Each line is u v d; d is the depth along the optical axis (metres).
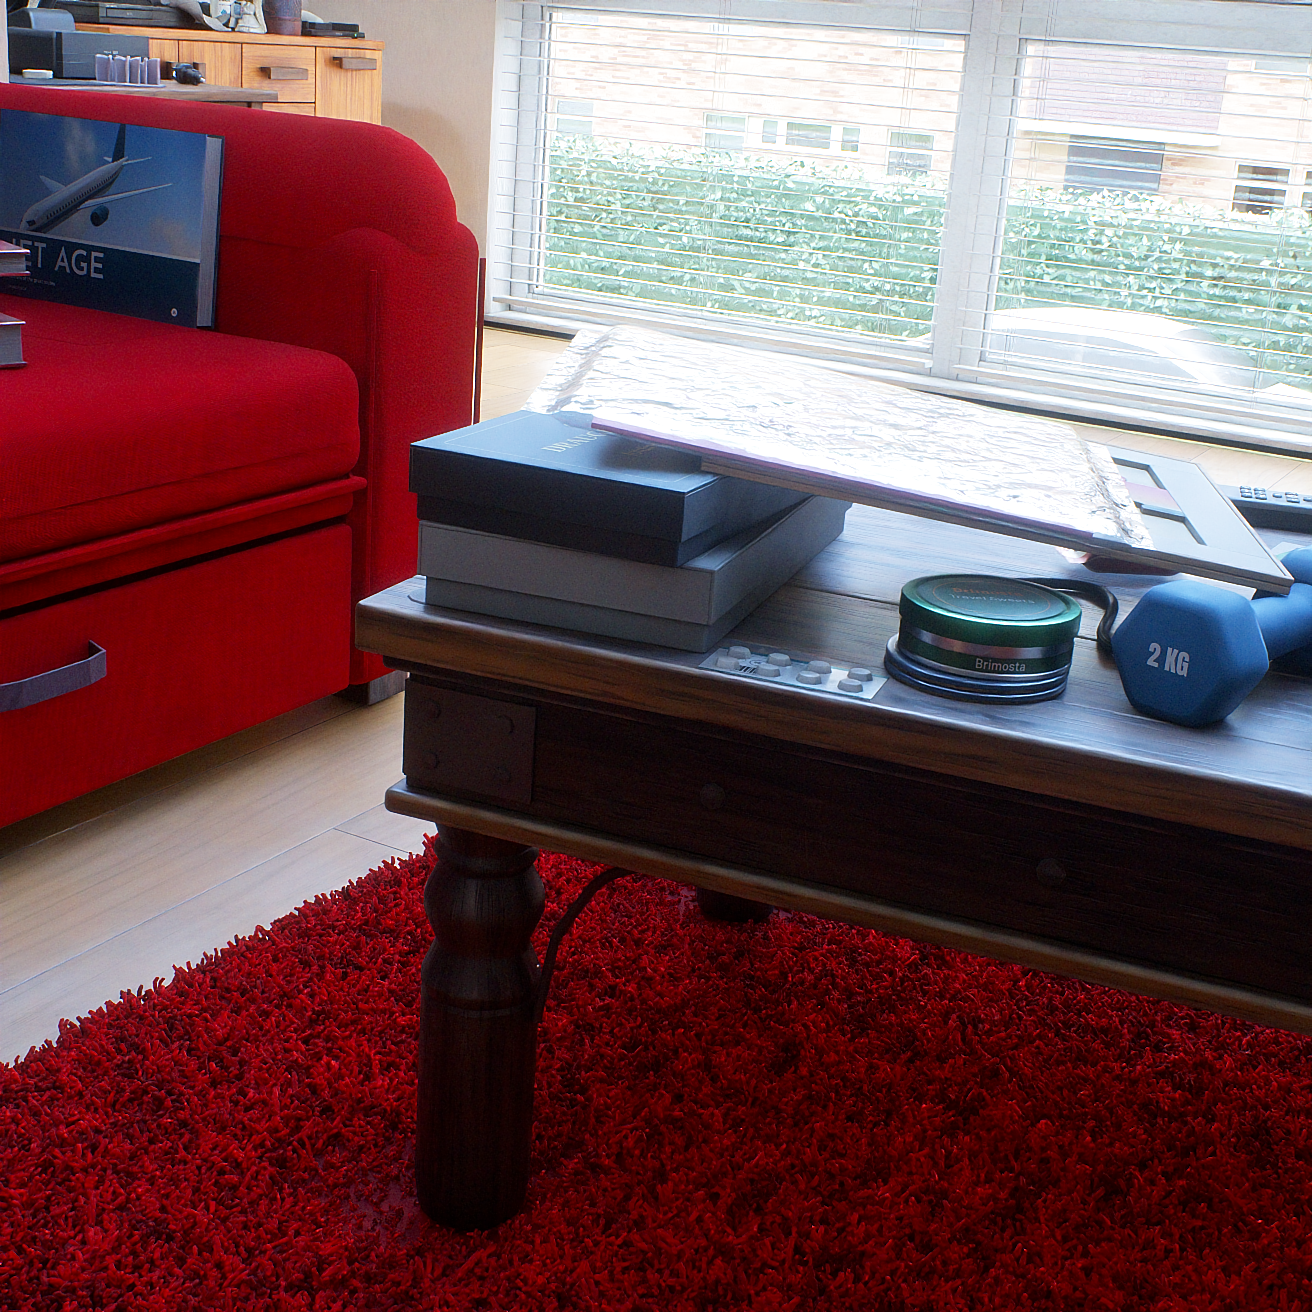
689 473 1.023
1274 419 3.976
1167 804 0.917
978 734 0.945
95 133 1.993
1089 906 0.972
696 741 1.036
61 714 1.656
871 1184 1.260
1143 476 1.206
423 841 1.719
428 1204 1.208
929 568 1.230
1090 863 0.966
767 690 0.985
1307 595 1.042
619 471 1.016
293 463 1.831
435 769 1.106
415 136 4.875
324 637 1.966
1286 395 3.953
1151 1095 1.400
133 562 1.695
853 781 1.005
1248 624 0.956
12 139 2.054
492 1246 1.168
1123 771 0.921
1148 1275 1.188
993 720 0.955
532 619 1.055
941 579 1.042
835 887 1.028
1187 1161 1.310
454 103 4.791
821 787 1.014
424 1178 1.203
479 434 1.081
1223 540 1.079
